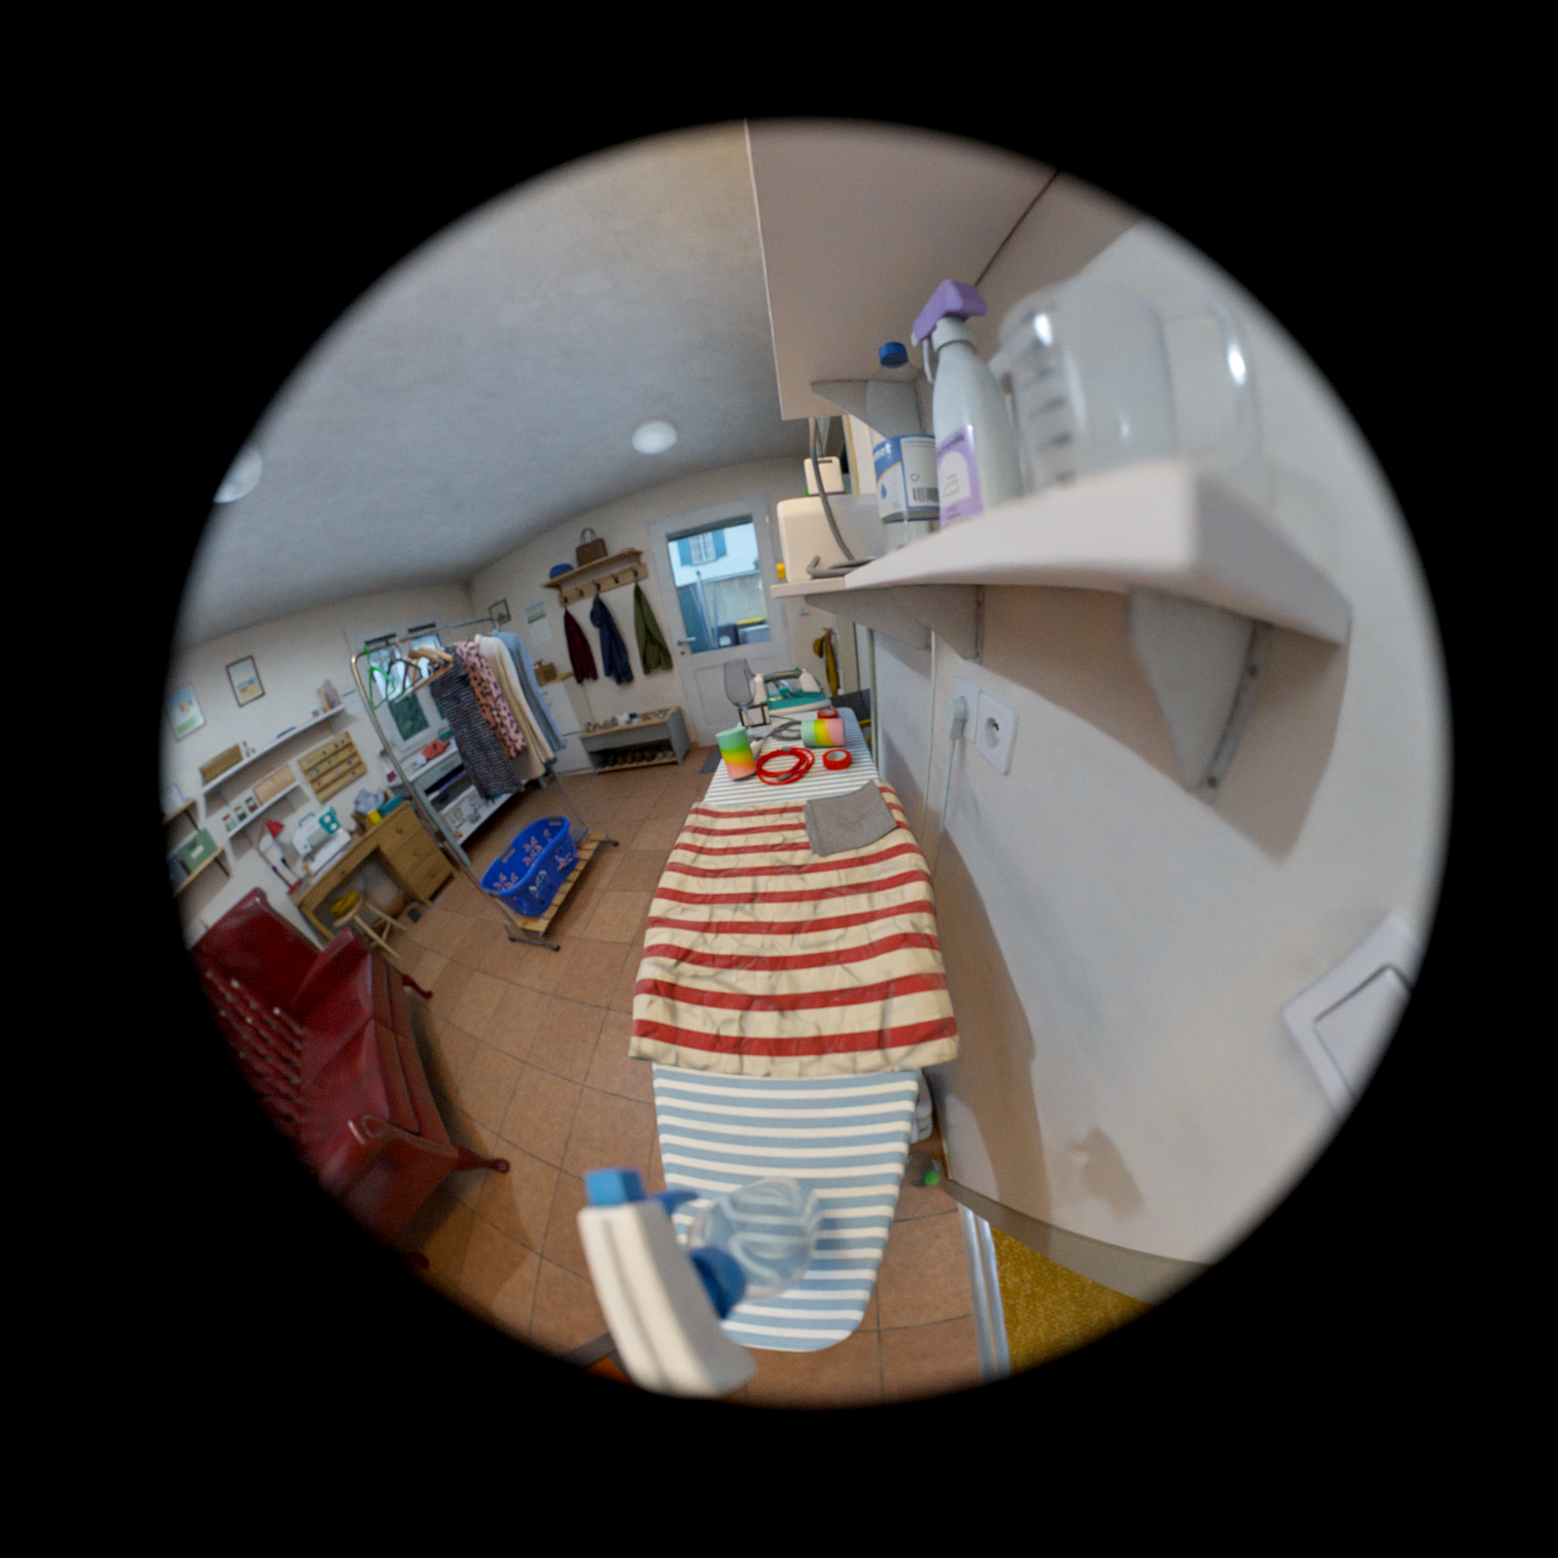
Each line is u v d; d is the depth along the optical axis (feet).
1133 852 0.538
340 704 2.988
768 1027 0.852
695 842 1.700
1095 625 0.589
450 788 6.530
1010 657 1.020
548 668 8.178
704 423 3.972
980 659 1.232
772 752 2.554
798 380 0.931
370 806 3.371
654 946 1.094
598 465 4.287
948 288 0.226
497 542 5.469
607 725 8.625
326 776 2.618
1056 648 0.763
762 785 2.199
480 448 2.116
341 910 2.103
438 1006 2.474
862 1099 0.622
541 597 7.415
